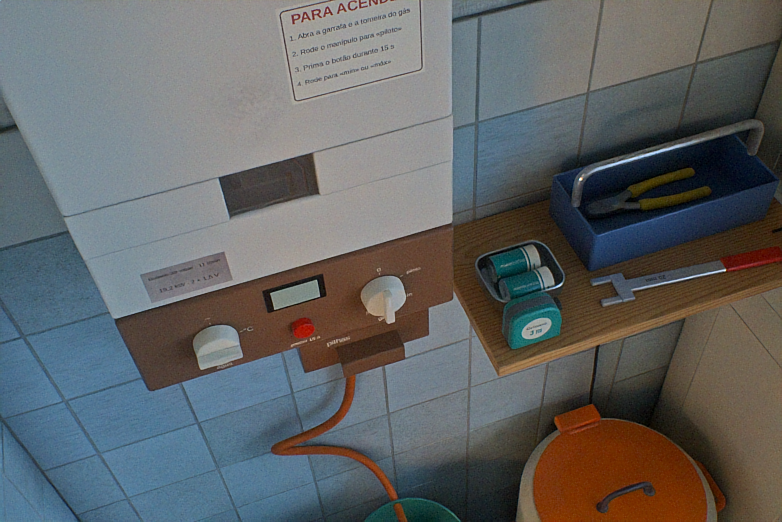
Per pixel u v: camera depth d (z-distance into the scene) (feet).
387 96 2.277
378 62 2.186
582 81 3.475
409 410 4.911
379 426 4.931
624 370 5.397
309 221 2.520
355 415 4.760
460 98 3.333
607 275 3.611
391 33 2.136
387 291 2.743
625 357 5.276
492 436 5.471
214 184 2.305
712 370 4.974
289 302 2.723
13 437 3.931
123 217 2.288
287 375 4.290
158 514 4.846
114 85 1.998
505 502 6.288
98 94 2.001
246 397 4.305
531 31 3.209
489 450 5.599
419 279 2.863
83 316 3.533
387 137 2.381
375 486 5.450
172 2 1.897
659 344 5.294
